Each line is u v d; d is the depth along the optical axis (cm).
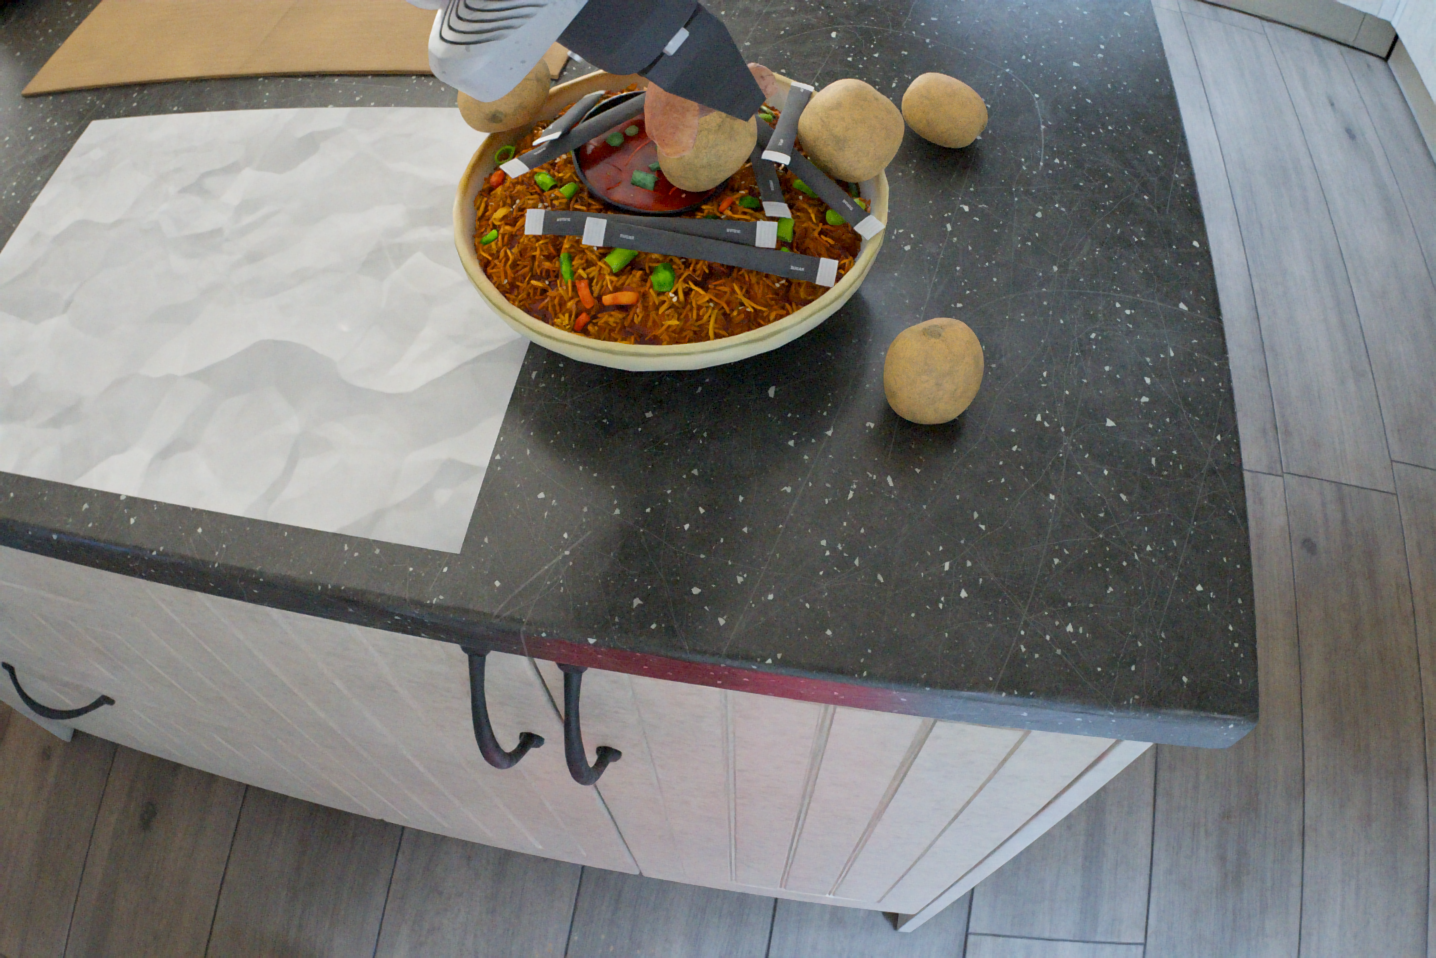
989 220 54.9
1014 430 48.2
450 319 51.7
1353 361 165.1
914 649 43.0
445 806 95.4
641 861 101.8
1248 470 153.7
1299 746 131.5
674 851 93.5
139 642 67.5
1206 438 48.1
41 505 46.7
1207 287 52.9
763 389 49.3
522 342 50.8
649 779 70.5
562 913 123.3
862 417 48.6
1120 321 51.5
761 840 82.8
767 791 68.2
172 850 125.3
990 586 44.4
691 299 44.7
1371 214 185.0
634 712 57.8
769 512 46.2
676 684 52.2
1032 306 51.9
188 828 127.0
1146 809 128.4
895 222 54.7
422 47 63.3
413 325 51.5
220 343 51.4
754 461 47.4
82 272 54.9
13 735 132.2
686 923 122.9
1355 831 124.8
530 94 47.6
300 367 50.4
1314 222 182.5
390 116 60.1
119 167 59.7
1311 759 130.5
